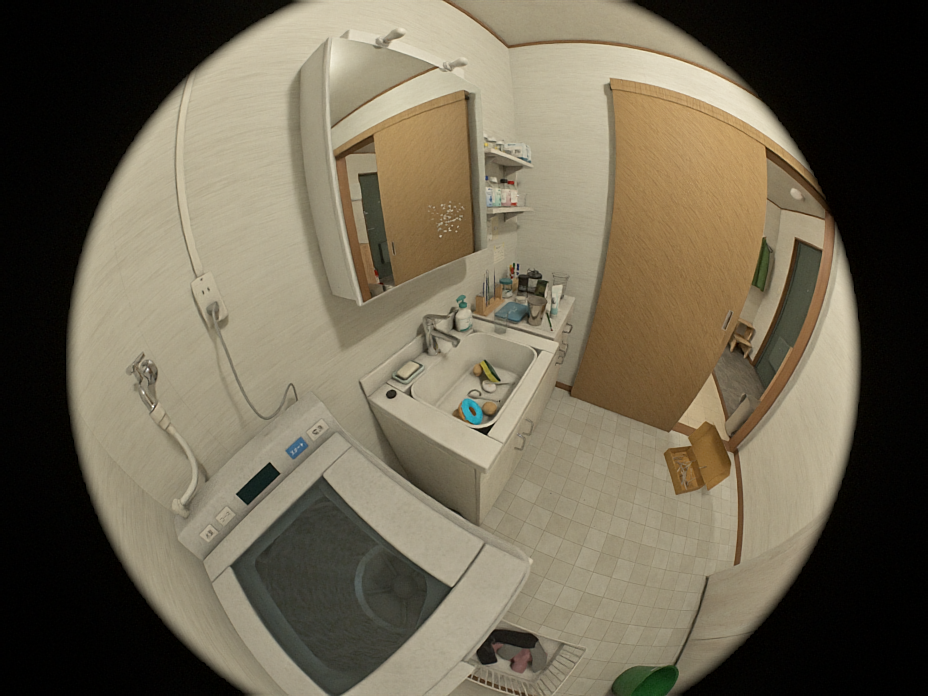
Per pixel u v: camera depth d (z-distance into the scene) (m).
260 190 0.265
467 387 0.913
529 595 0.702
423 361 0.837
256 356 0.388
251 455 0.316
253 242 0.305
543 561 0.831
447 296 0.926
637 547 0.762
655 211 0.729
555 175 0.948
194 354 0.256
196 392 0.269
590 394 1.549
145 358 0.150
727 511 0.658
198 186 0.147
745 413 0.917
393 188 0.406
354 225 0.375
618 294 1.087
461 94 0.392
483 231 0.751
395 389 0.731
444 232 0.594
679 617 0.313
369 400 0.712
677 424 1.311
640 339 1.132
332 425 0.445
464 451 0.549
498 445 0.557
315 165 0.295
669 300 0.915
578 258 1.161
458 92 0.380
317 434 0.415
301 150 0.286
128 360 0.110
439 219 0.558
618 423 1.425
